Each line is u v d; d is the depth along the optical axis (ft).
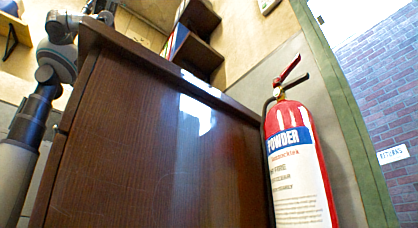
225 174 1.319
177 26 3.754
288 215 1.047
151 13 7.396
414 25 4.503
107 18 2.201
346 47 6.532
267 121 1.442
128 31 6.749
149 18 7.598
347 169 1.222
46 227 0.524
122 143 0.875
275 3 2.442
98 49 0.966
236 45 3.115
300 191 1.042
